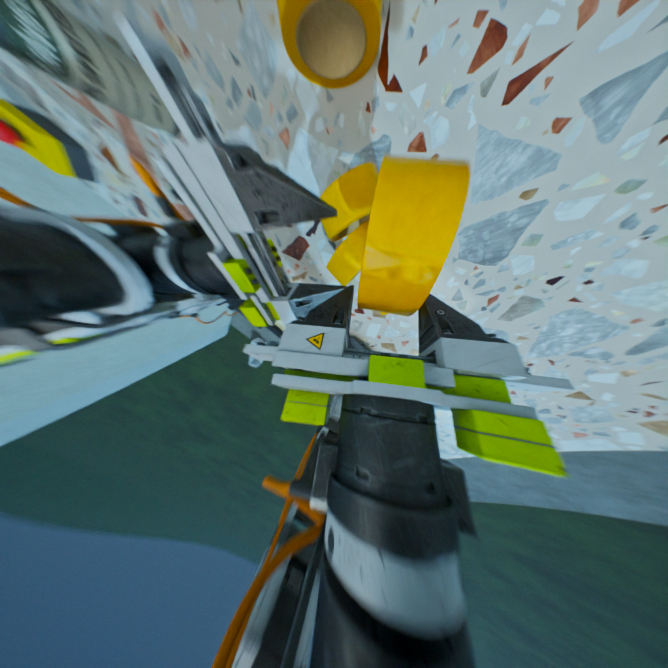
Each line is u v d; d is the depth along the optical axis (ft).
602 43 0.676
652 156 0.745
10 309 0.351
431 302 0.445
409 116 0.834
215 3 0.884
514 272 0.999
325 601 0.219
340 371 0.314
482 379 0.330
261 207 0.391
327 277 1.355
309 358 0.327
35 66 0.847
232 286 0.510
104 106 1.249
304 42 0.735
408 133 0.857
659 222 0.811
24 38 0.794
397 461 0.233
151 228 0.581
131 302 0.486
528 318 1.095
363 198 0.761
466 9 0.704
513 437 0.255
